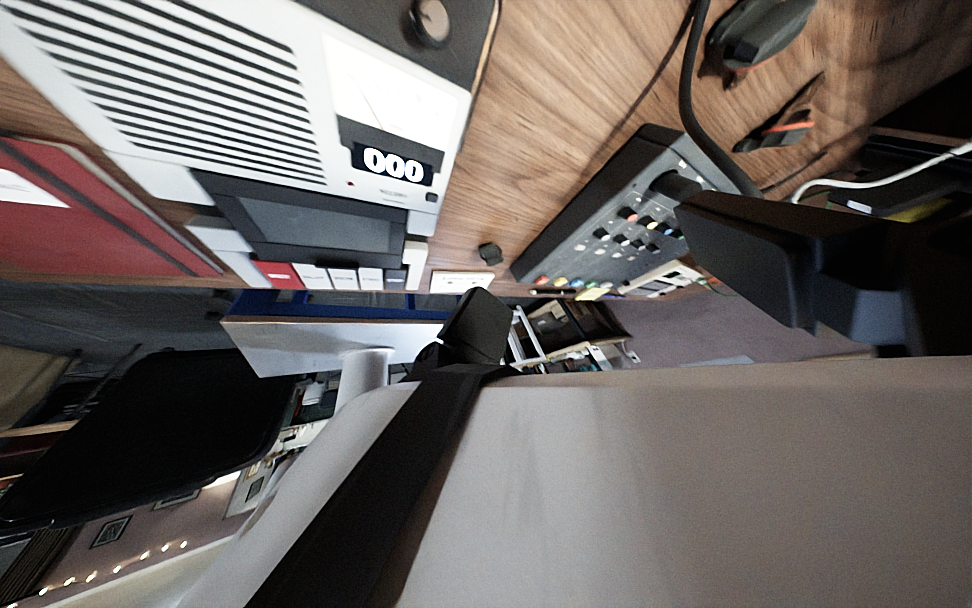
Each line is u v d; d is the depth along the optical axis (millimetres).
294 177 113
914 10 137
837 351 1069
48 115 102
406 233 184
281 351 384
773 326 1246
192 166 100
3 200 121
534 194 210
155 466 634
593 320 2276
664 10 113
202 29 67
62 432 1694
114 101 77
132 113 80
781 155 233
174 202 149
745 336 1337
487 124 145
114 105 78
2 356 1144
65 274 183
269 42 72
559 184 206
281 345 357
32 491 533
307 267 180
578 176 202
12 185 116
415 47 80
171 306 1143
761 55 120
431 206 148
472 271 324
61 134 109
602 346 1756
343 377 437
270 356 396
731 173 110
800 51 144
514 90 131
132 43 67
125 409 701
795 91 170
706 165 172
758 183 271
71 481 563
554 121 152
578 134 165
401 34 77
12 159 107
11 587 2135
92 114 79
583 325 2380
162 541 2632
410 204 143
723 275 53
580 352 1856
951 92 188
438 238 240
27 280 180
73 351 1345
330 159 109
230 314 262
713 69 143
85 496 554
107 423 664
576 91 138
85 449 612
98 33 64
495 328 90
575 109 148
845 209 404
